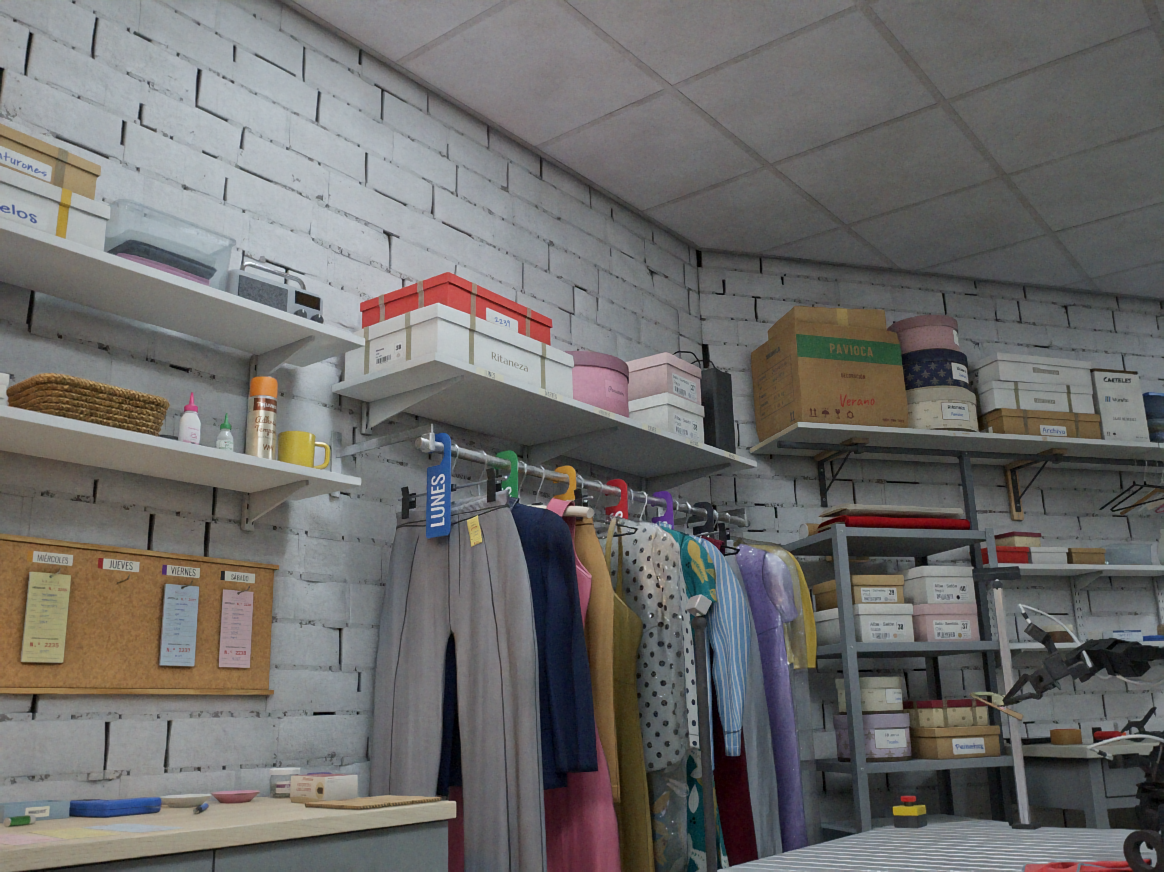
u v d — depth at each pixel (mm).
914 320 4032
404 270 2844
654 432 2999
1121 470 4497
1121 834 2539
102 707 1983
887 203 3832
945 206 3867
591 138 3349
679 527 3711
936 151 3478
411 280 2861
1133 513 4477
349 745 2421
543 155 3438
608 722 2330
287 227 2551
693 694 2508
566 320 3396
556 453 3030
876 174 3620
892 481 4178
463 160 3127
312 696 2366
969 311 4496
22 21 2097
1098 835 2535
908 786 3856
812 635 3065
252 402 2178
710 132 3332
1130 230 4099
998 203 3853
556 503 2465
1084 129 3361
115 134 2221
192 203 2345
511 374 2568
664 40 2866
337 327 2621
